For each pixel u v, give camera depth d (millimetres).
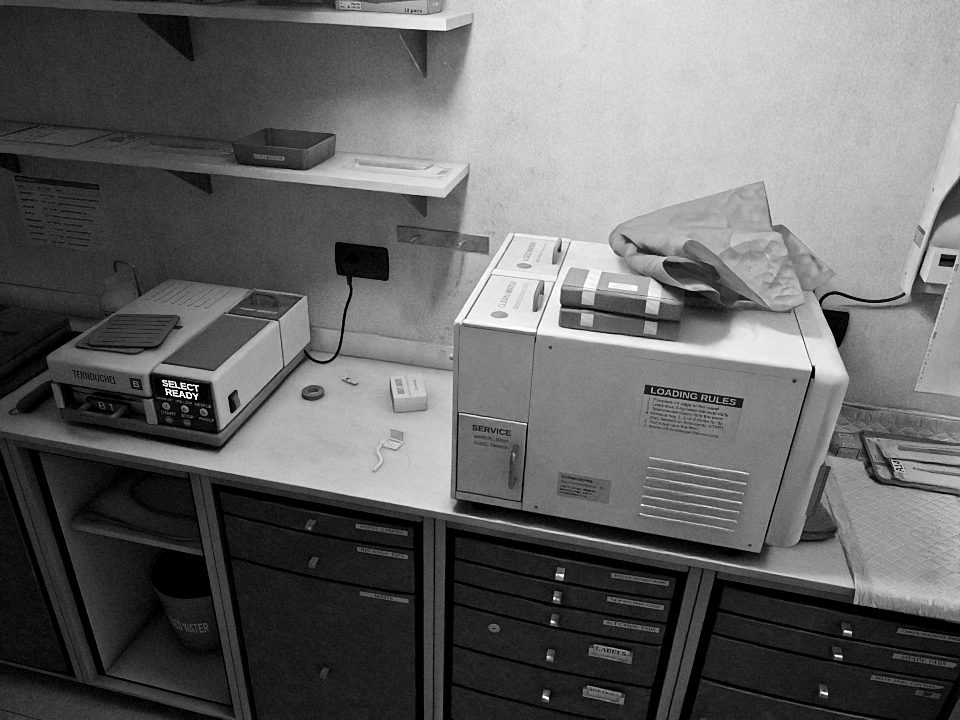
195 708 1927
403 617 1575
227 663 1803
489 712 1646
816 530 1358
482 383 1254
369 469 1510
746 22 1387
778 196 1515
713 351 1145
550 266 1436
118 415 1535
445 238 1721
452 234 1712
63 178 1896
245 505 1527
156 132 1775
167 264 1943
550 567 1406
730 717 1476
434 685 1661
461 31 1511
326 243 1806
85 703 2028
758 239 1228
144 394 1511
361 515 1480
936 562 1325
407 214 1722
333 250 1810
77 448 1557
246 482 1488
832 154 1456
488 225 1688
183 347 1572
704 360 1142
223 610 1714
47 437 1571
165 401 1512
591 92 1507
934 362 1406
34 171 1906
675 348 1150
